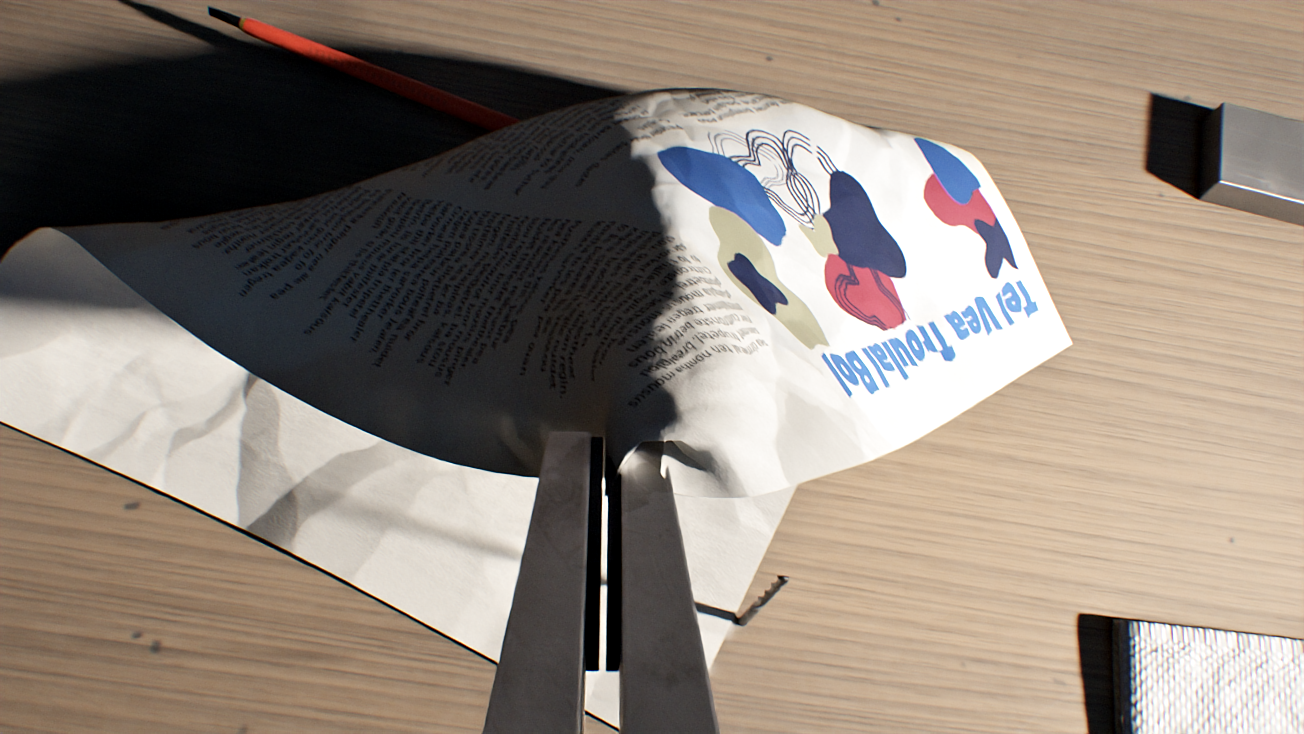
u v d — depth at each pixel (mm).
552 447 176
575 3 356
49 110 324
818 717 290
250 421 299
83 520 287
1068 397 328
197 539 289
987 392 292
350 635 285
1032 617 305
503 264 241
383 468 298
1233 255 351
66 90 327
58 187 316
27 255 283
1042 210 349
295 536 290
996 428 323
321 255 263
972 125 356
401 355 241
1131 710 294
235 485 293
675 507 163
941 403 270
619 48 352
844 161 295
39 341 294
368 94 337
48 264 287
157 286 254
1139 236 349
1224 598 313
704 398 179
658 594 145
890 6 369
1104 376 332
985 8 372
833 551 306
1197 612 311
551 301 221
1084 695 300
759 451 177
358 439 300
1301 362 341
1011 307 317
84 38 333
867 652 297
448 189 267
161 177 321
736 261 230
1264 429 332
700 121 277
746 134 281
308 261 262
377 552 291
